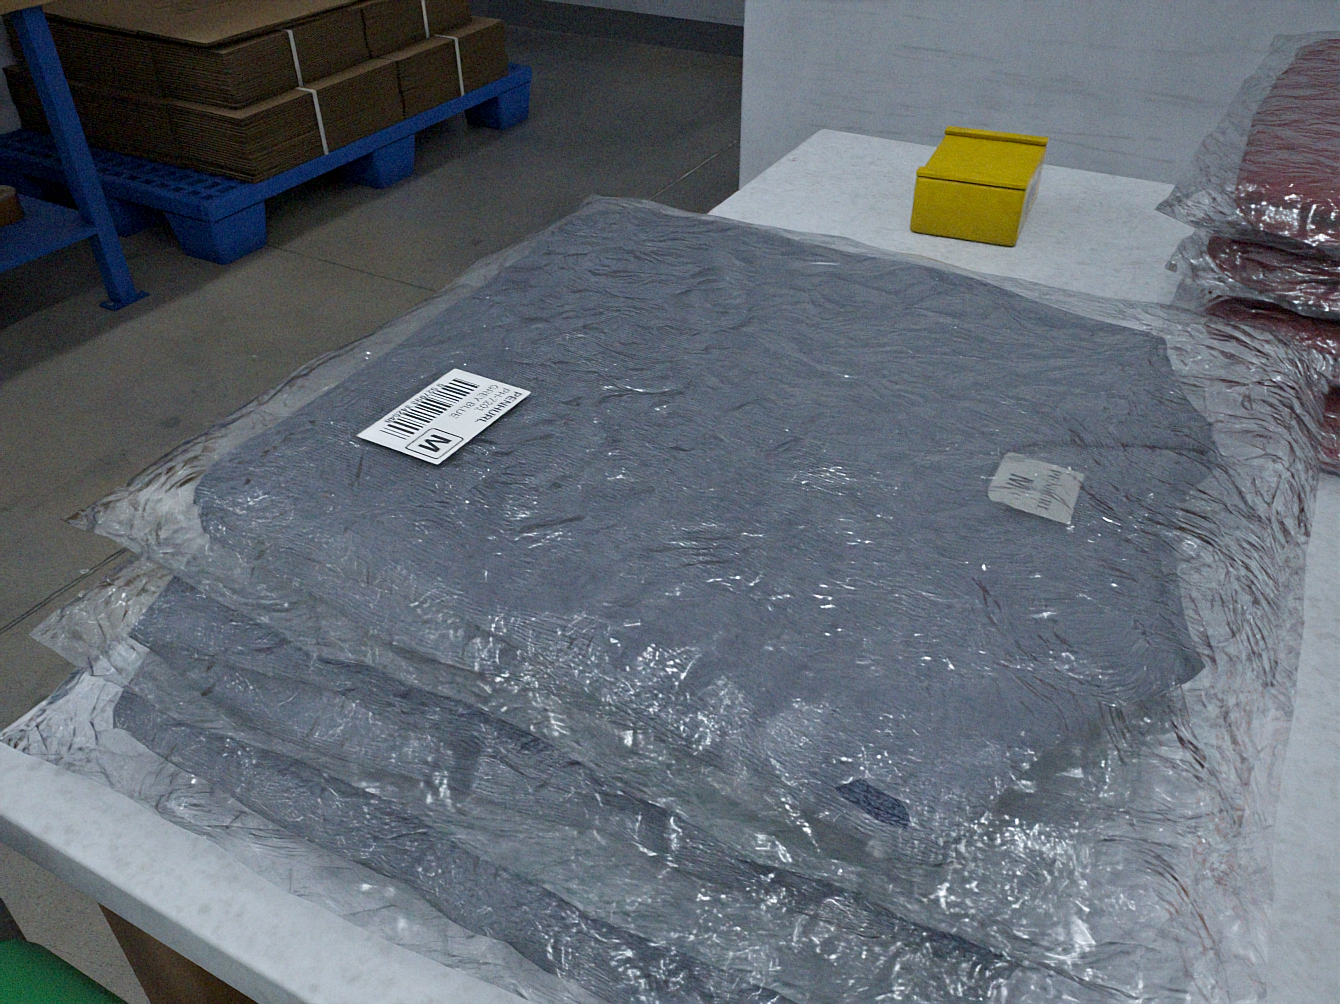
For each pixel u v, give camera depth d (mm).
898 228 860
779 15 1544
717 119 3262
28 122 2769
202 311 2295
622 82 3566
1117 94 1388
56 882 1209
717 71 3655
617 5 3912
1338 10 1236
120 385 2057
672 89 3501
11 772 438
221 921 385
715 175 2898
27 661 1480
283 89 2524
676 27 3840
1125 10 1336
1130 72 1368
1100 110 1407
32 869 1222
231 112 2419
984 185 811
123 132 2596
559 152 3048
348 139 2677
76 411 1985
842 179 944
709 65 3712
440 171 2937
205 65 2400
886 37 1489
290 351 2156
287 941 378
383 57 2764
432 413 444
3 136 2734
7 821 424
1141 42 1345
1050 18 1380
